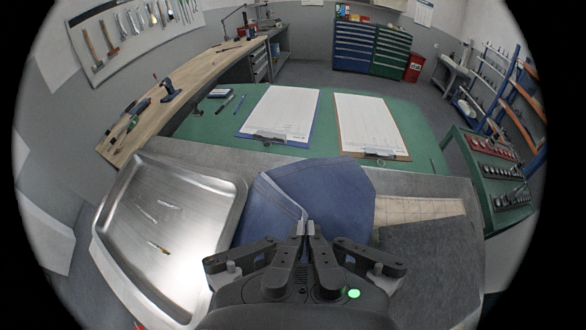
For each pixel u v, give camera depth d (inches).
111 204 8.45
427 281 3.58
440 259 4.04
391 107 19.83
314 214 7.82
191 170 9.50
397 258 2.37
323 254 3.06
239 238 7.03
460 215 5.52
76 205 38.42
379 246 5.67
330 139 16.69
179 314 4.04
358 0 73.36
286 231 7.50
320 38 107.45
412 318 2.53
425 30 67.02
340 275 2.07
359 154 14.86
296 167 10.28
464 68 54.04
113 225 7.54
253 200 8.19
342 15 75.99
